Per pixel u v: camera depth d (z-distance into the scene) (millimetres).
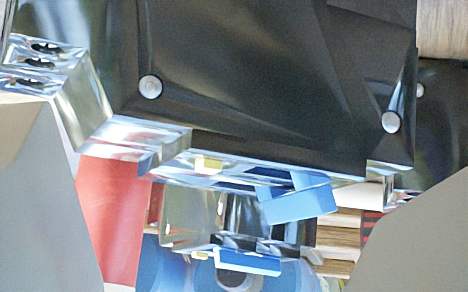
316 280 808
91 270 185
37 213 147
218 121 192
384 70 212
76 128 218
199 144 190
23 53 192
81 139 217
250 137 195
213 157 196
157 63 189
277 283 676
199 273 692
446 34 279
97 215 517
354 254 742
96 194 519
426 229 118
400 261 111
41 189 150
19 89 223
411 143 211
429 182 289
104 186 520
